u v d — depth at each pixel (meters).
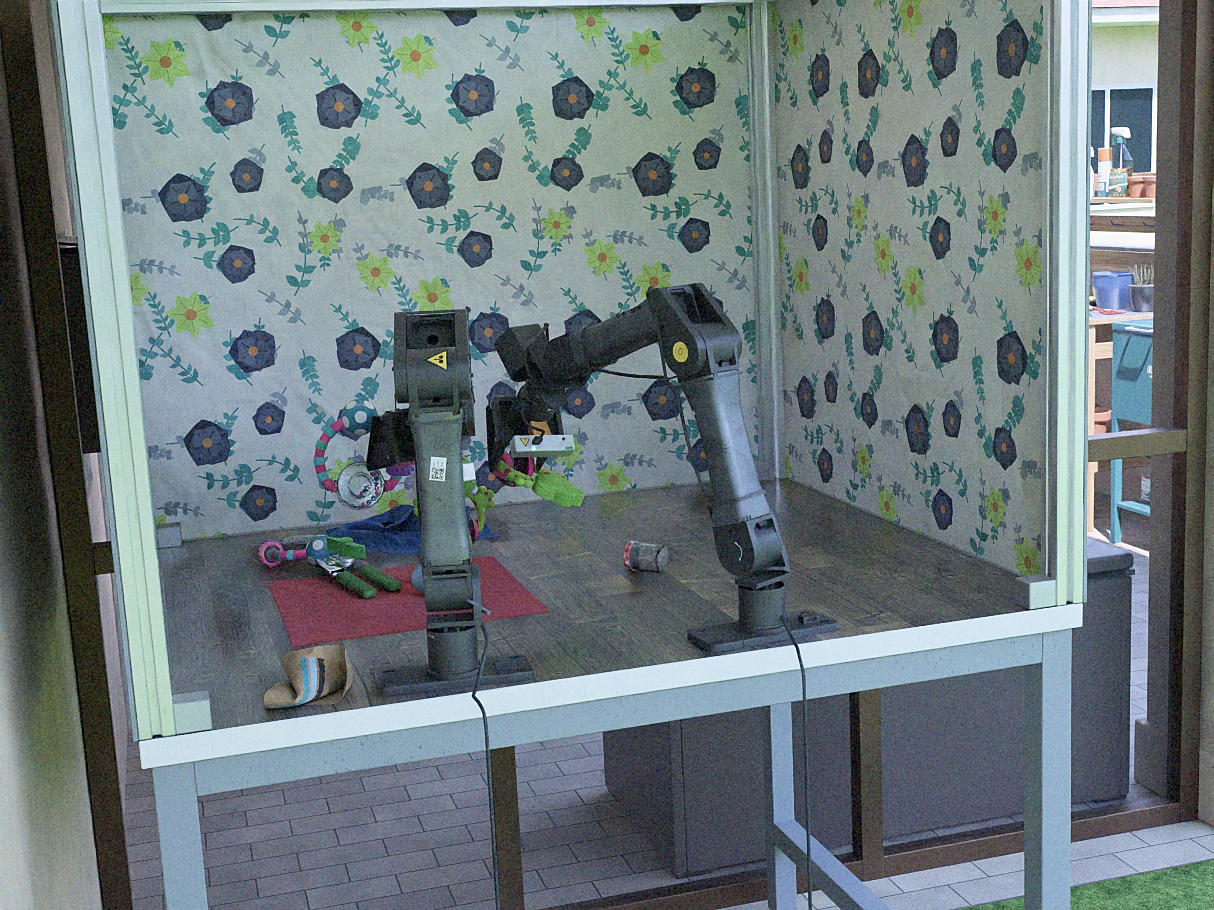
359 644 2.012
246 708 1.784
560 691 1.834
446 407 1.753
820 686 1.949
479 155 2.713
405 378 1.738
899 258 2.425
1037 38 2.006
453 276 2.734
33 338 2.564
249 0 2.529
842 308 2.639
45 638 2.240
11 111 2.543
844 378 2.659
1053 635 2.042
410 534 2.564
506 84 2.707
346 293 2.683
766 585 1.939
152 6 2.478
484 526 2.627
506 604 2.163
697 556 2.382
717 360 1.940
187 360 2.621
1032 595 2.012
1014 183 2.091
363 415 2.207
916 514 2.456
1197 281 3.247
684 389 1.954
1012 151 2.088
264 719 1.744
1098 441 3.243
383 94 2.647
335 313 2.683
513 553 2.461
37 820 1.903
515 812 3.001
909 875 3.275
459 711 1.800
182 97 2.551
